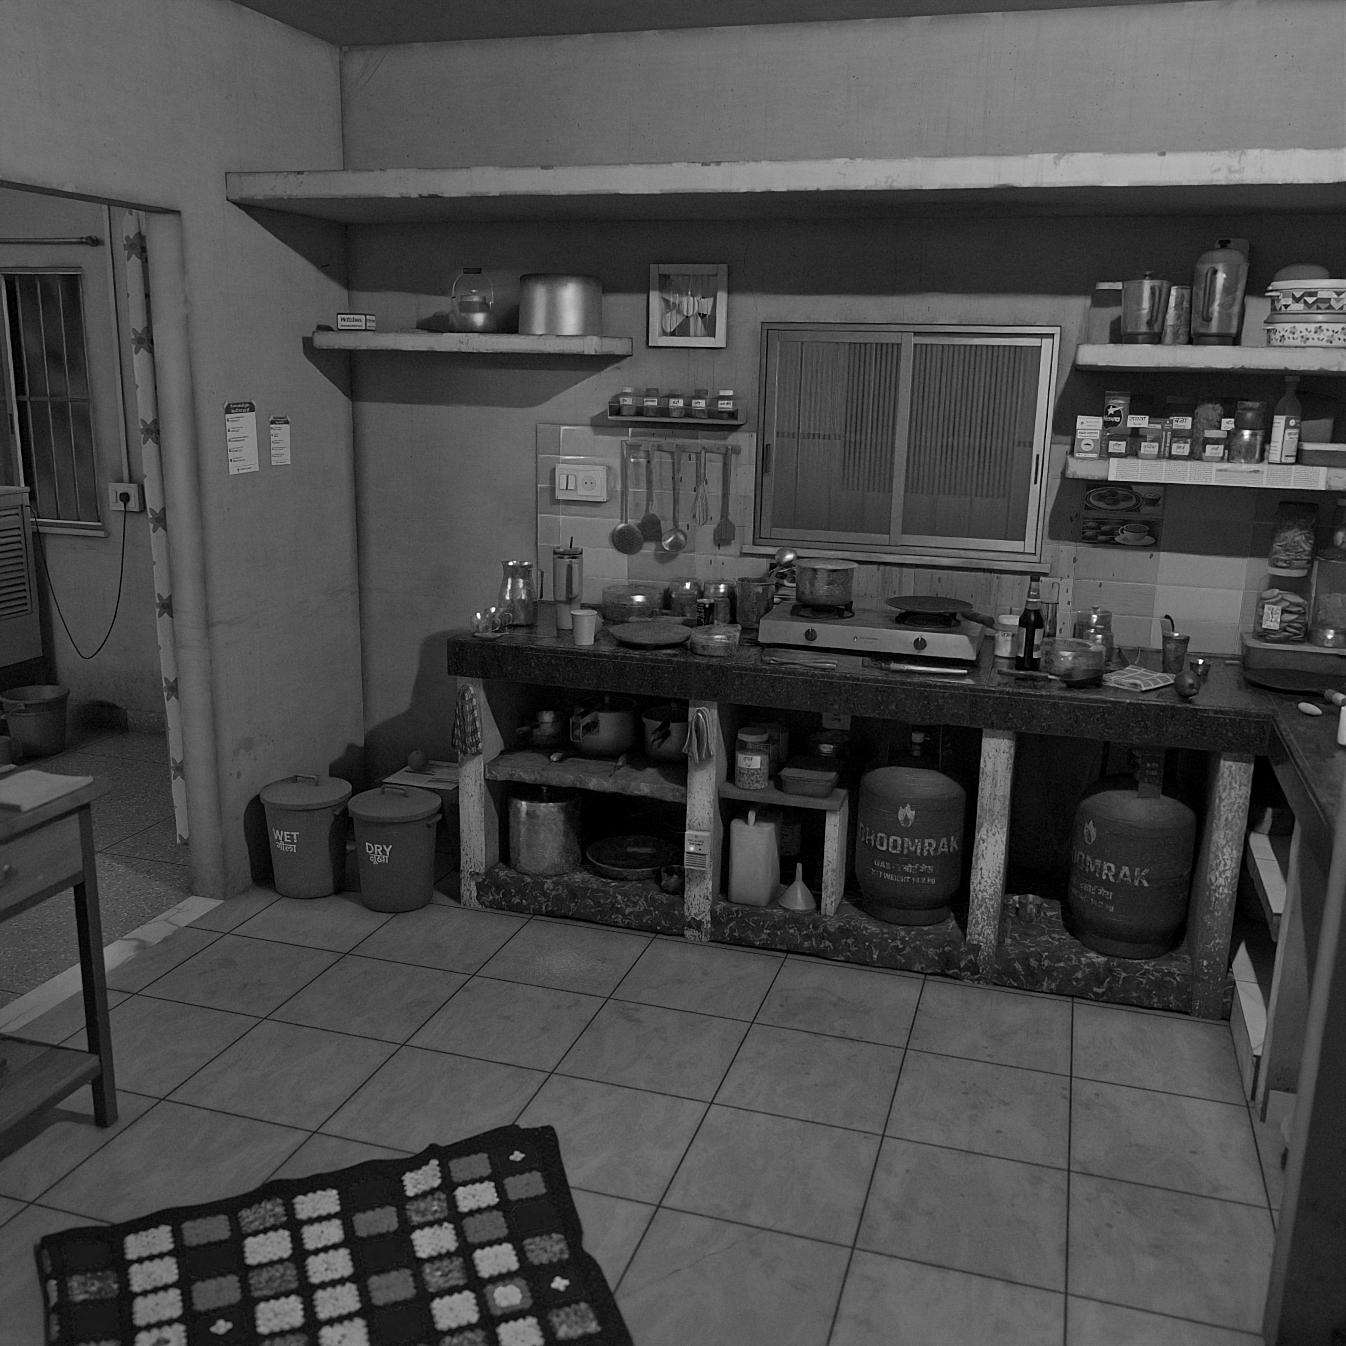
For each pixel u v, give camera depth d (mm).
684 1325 2328
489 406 4377
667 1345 2280
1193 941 3543
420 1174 2718
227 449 3888
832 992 3571
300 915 3983
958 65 3723
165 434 3769
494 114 4152
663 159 4026
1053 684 3466
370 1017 3382
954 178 3189
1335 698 3261
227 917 3958
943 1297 2413
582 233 4153
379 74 4235
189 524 3812
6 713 5411
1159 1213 2667
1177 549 3824
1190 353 3374
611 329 4194
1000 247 3796
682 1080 3119
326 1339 2263
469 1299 2365
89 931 2768
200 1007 3414
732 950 3812
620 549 4322
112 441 5551
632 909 3912
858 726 4241
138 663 5767
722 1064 3194
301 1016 3379
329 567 4482
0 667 5599
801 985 3607
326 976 3599
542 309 3935
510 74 4108
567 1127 2919
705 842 3752
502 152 4172
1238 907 3898
